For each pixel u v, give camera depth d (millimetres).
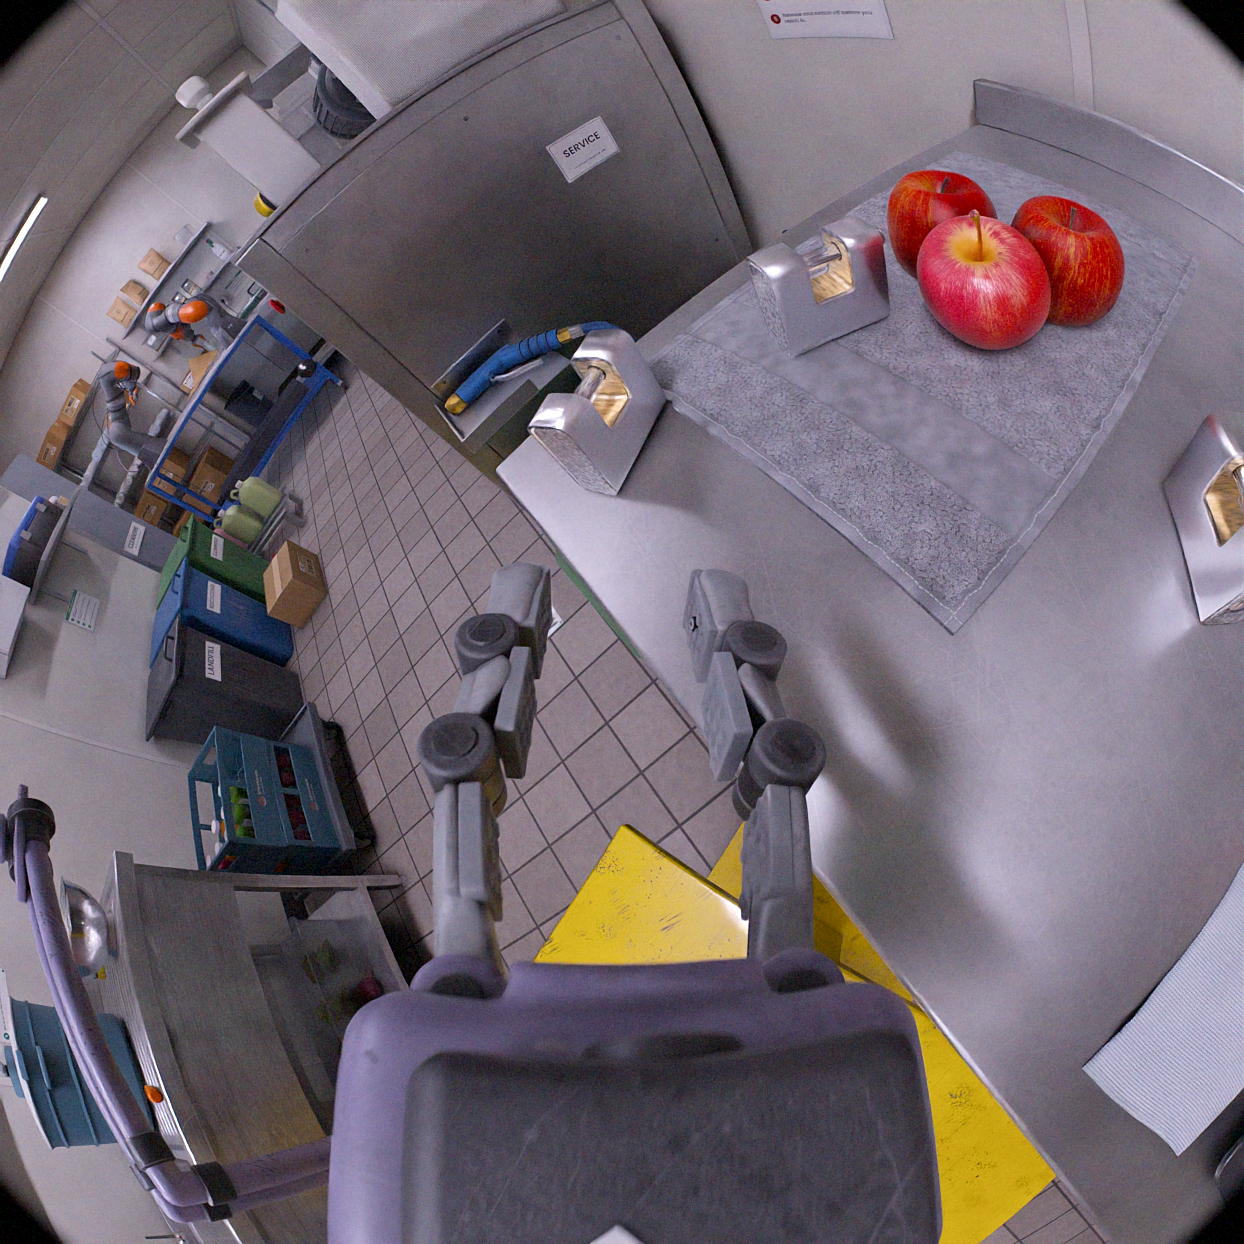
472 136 459
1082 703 144
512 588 106
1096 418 164
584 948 300
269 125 330
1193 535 119
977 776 158
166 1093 338
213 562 1872
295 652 2056
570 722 1288
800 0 261
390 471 2167
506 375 697
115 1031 423
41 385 1794
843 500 215
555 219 622
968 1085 163
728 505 246
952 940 140
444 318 658
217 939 696
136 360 2337
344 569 2062
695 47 449
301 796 1332
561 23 356
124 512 1910
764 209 761
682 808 1087
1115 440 160
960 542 185
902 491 204
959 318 179
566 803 1215
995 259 149
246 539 2385
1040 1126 82
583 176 583
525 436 904
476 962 50
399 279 574
